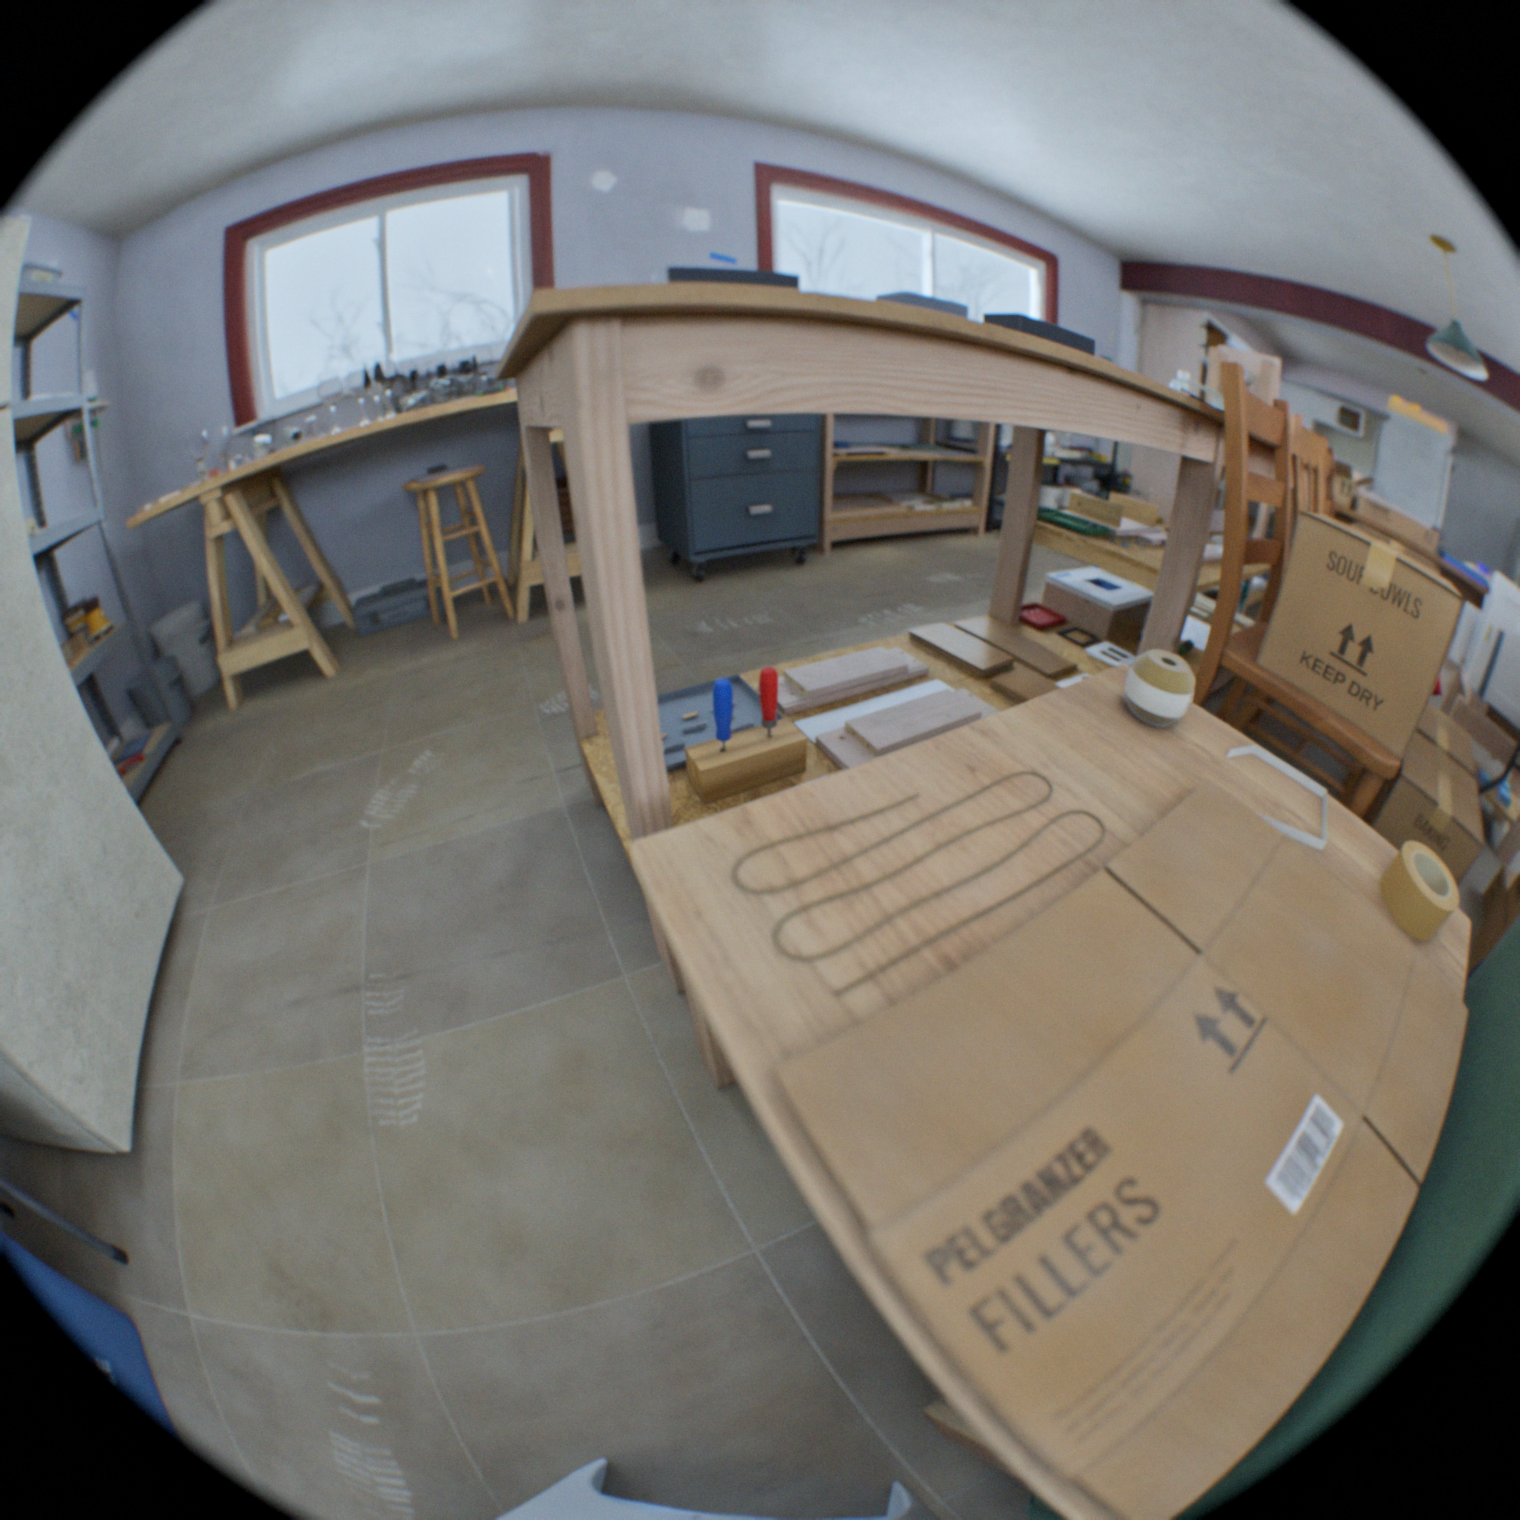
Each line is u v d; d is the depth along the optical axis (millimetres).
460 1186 511
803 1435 255
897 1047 288
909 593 2166
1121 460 4155
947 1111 251
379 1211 451
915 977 353
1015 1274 166
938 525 2844
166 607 1711
